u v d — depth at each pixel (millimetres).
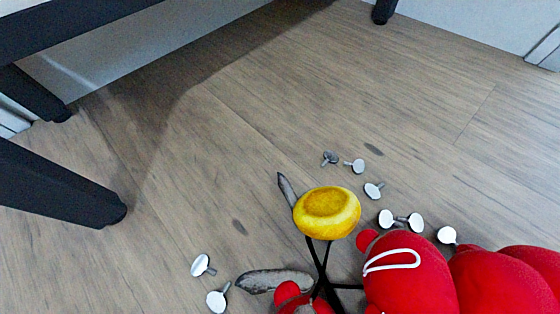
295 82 382
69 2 188
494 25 392
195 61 428
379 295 151
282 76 392
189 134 329
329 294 201
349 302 209
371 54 415
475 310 133
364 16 490
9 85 285
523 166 277
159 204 271
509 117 319
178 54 443
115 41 373
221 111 352
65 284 228
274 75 394
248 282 219
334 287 210
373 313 147
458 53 404
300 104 353
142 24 386
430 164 284
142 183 288
